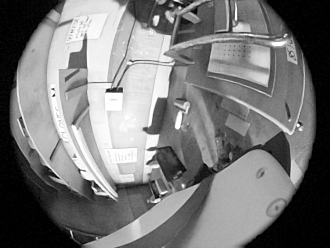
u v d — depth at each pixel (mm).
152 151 650
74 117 202
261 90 67
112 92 344
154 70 399
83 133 269
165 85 453
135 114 467
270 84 51
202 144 264
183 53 336
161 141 558
